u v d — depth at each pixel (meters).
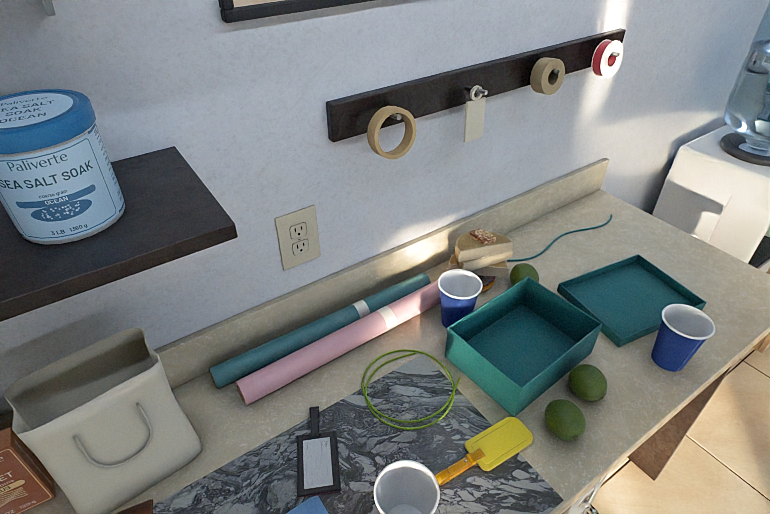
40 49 0.579
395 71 0.879
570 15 1.061
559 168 1.347
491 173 1.188
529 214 1.347
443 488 0.789
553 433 0.841
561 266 1.220
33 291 0.480
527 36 1.020
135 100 0.664
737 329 1.054
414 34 0.861
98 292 0.775
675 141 1.672
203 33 0.669
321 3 0.723
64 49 0.592
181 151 0.735
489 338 1.032
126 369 0.775
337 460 0.820
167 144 0.718
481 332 1.045
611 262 1.231
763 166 1.478
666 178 1.668
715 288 1.155
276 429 0.873
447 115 1.006
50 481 0.785
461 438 0.857
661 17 1.255
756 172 1.450
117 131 0.671
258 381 0.900
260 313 0.969
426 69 0.915
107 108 0.650
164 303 0.854
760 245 1.683
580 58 1.126
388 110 0.842
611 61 1.138
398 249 1.113
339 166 0.916
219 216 0.579
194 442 0.814
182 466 0.815
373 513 0.760
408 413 0.897
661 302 1.115
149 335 0.870
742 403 1.956
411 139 0.891
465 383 0.949
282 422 0.884
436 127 1.006
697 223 1.633
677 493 1.680
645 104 1.433
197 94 0.706
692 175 1.591
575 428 0.820
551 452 0.838
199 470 0.815
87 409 0.644
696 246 1.280
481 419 0.886
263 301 0.982
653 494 1.678
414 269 1.180
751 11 1.507
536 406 0.908
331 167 0.907
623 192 1.646
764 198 1.442
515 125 1.146
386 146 0.956
